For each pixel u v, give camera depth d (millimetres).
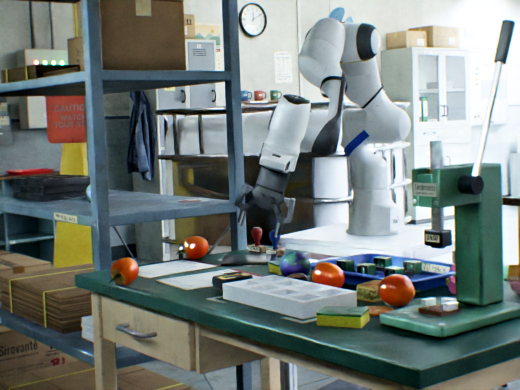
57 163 6785
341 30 2306
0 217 6266
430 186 1394
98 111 2196
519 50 10381
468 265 1476
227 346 1750
